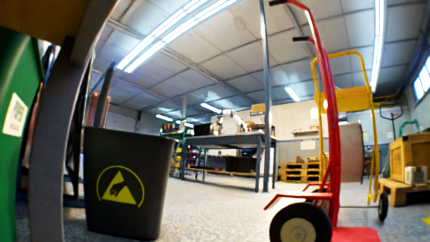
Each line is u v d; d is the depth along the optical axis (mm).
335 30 3586
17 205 373
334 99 792
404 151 963
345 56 4484
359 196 1364
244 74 6517
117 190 513
